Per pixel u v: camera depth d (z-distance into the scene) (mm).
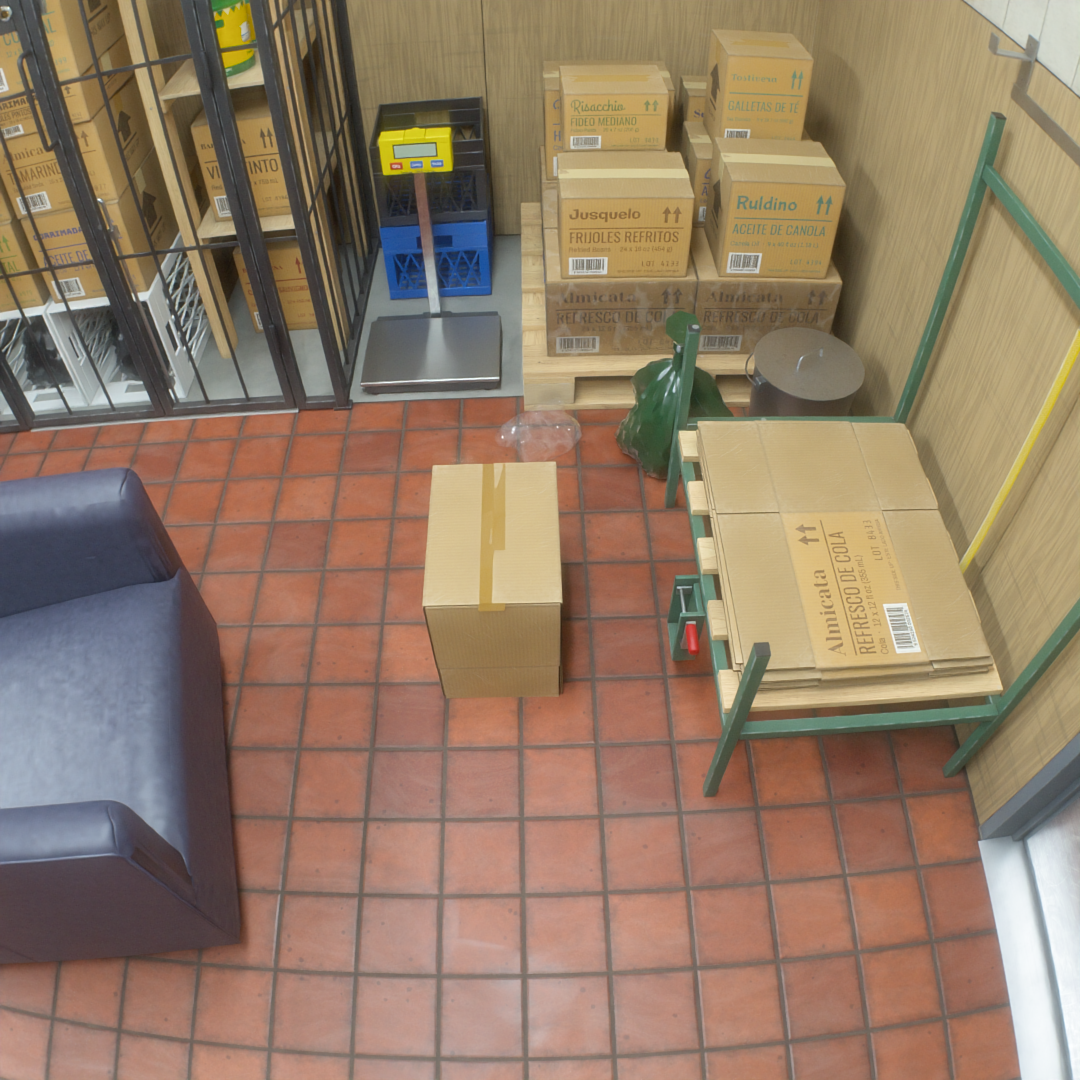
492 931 1572
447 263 2903
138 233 2148
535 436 2372
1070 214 1236
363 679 1918
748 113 2072
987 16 1366
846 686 1542
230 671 1934
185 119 2560
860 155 2161
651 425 2124
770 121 2090
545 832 1695
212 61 1614
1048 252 1252
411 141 2136
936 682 1539
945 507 1837
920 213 1838
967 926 1526
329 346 2268
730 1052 1414
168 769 1358
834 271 2189
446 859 1663
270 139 2107
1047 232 1318
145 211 2182
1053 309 1335
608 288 2179
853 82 2131
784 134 2120
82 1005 1449
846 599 1589
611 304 2220
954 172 1639
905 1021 1422
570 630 1988
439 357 2497
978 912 1542
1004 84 1366
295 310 2636
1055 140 1231
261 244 2003
